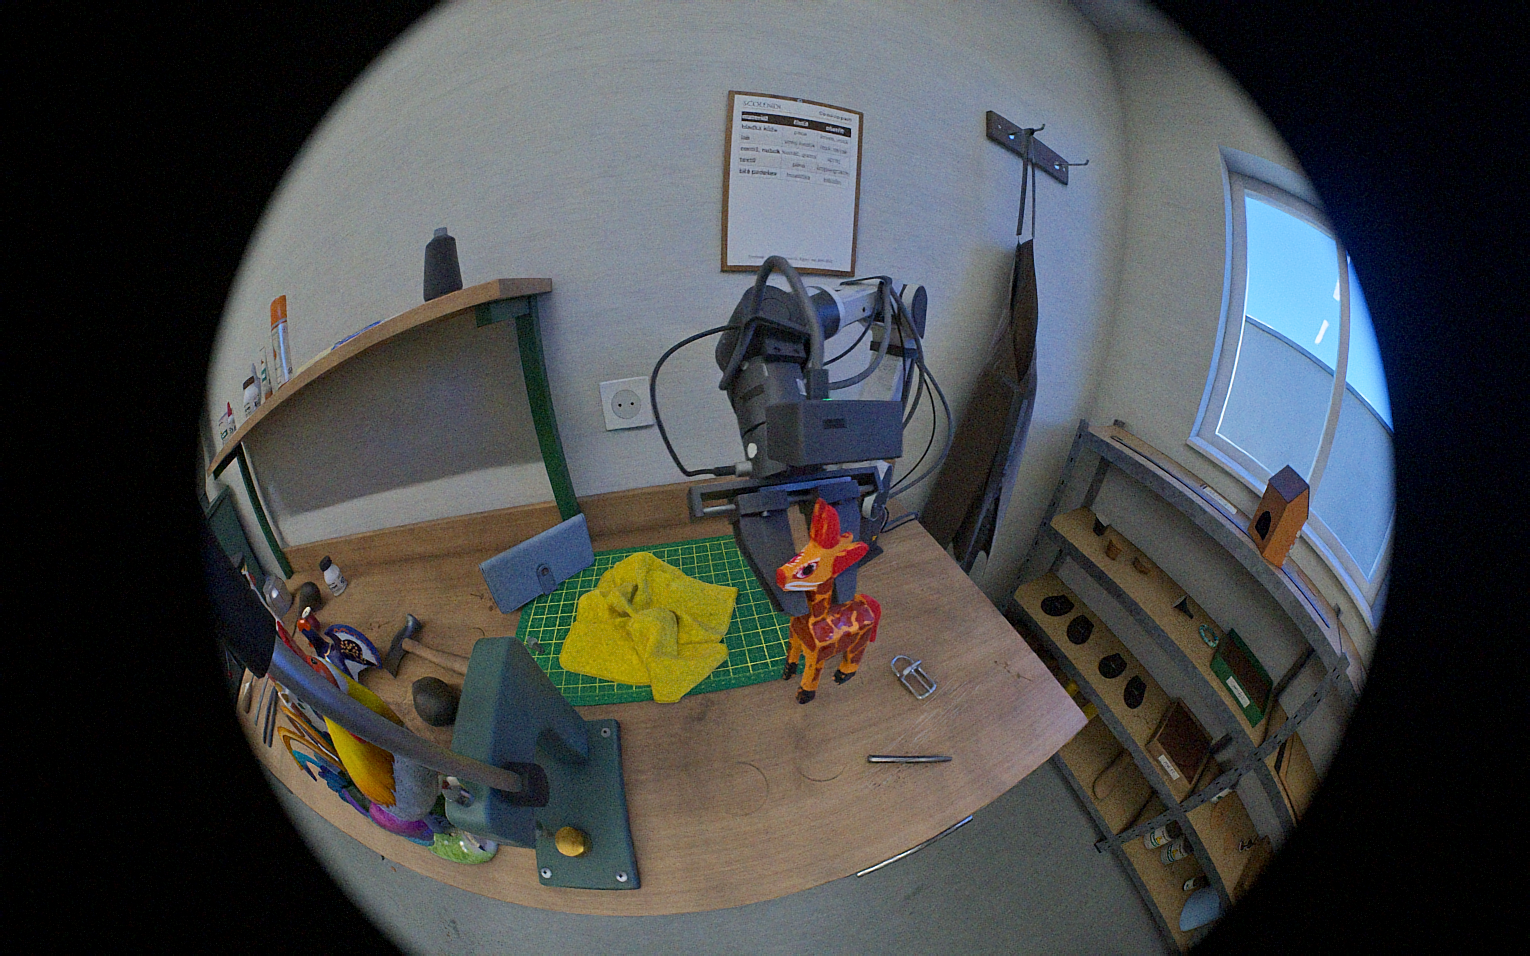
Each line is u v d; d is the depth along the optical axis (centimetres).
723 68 30.1
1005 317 59.9
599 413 54.9
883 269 57.1
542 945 27.6
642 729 34.5
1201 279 46.3
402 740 6.2
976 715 37.0
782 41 28.5
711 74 30.3
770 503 23.9
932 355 69.5
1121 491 92.4
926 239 55.8
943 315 65.3
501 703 17.5
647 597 49.3
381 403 35.7
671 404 58.5
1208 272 42.9
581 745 28.2
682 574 56.2
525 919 33.9
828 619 25.6
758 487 25.0
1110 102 36.6
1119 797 63.2
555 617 45.9
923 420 77.4
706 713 37.5
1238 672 35.9
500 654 20.3
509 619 44.1
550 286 40.6
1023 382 61.6
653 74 27.6
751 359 26.1
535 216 34.9
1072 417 96.9
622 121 31.3
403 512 46.4
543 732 23.5
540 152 29.2
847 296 33.9
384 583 41.8
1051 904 43.9
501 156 26.5
